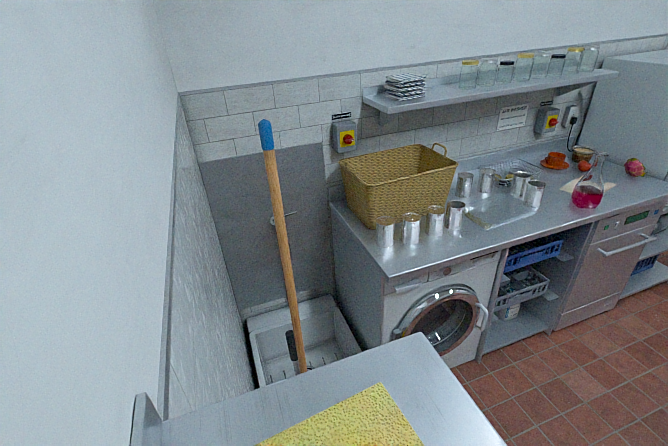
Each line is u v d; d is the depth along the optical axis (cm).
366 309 165.4
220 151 152.9
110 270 24.5
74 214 21.0
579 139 221.9
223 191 161.8
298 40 142.7
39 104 19.8
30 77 19.5
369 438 20.8
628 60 186.9
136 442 20.7
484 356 203.2
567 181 187.3
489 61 158.9
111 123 33.6
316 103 157.3
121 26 50.9
